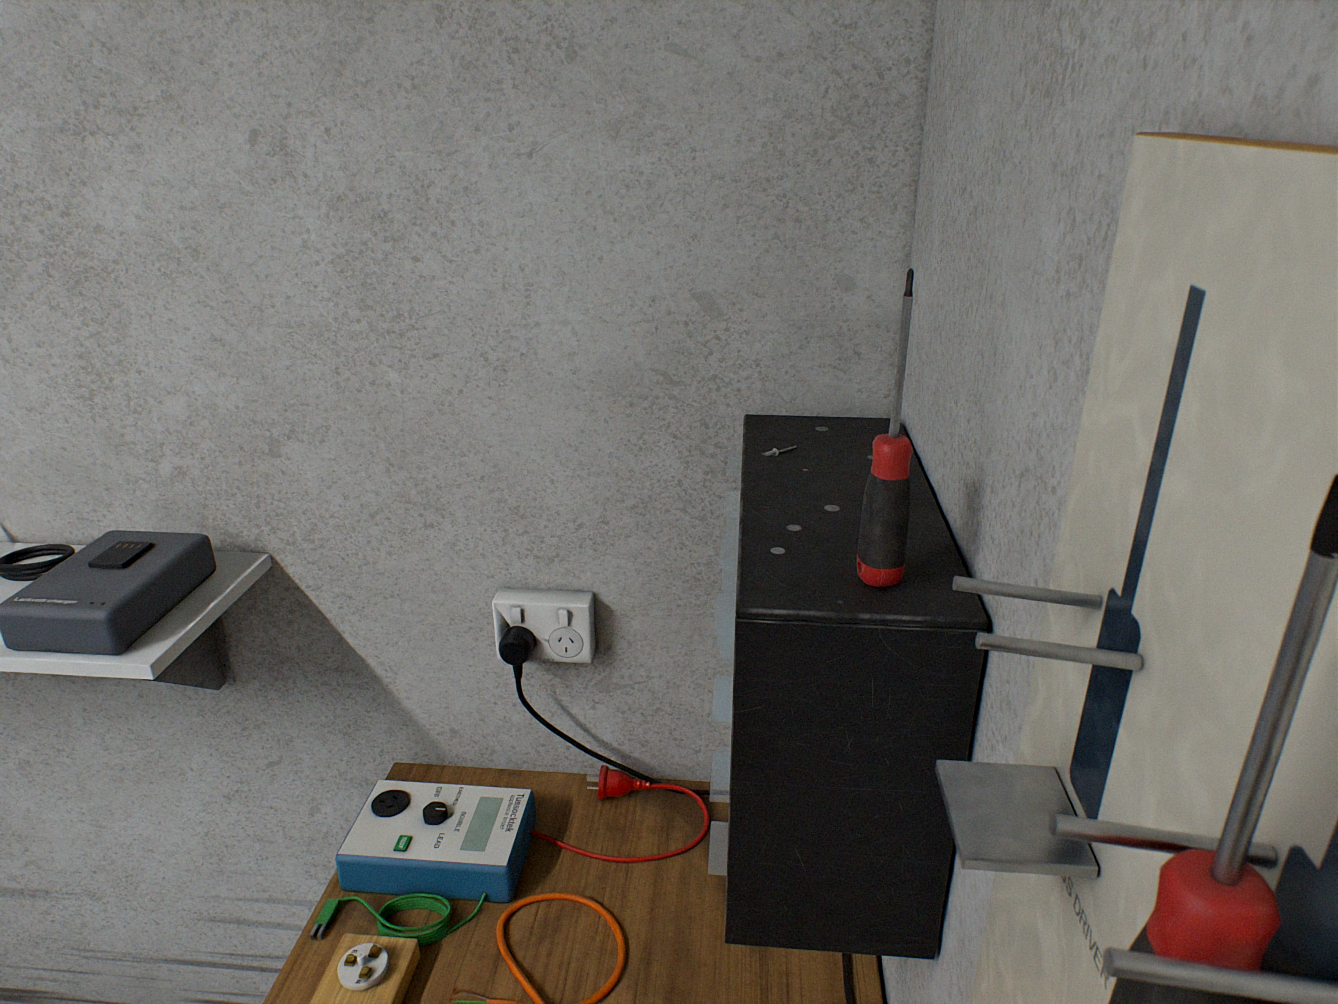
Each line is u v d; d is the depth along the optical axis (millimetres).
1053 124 499
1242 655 263
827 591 610
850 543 676
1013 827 377
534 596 1114
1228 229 279
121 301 1034
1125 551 346
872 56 866
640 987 922
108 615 914
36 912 1459
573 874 1056
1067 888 393
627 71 891
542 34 885
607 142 918
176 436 1096
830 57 869
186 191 977
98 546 1045
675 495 1065
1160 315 323
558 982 928
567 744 1225
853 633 589
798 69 876
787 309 968
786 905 688
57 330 1055
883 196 914
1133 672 335
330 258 992
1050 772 407
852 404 1002
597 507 1081
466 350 1019
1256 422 260
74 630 920
